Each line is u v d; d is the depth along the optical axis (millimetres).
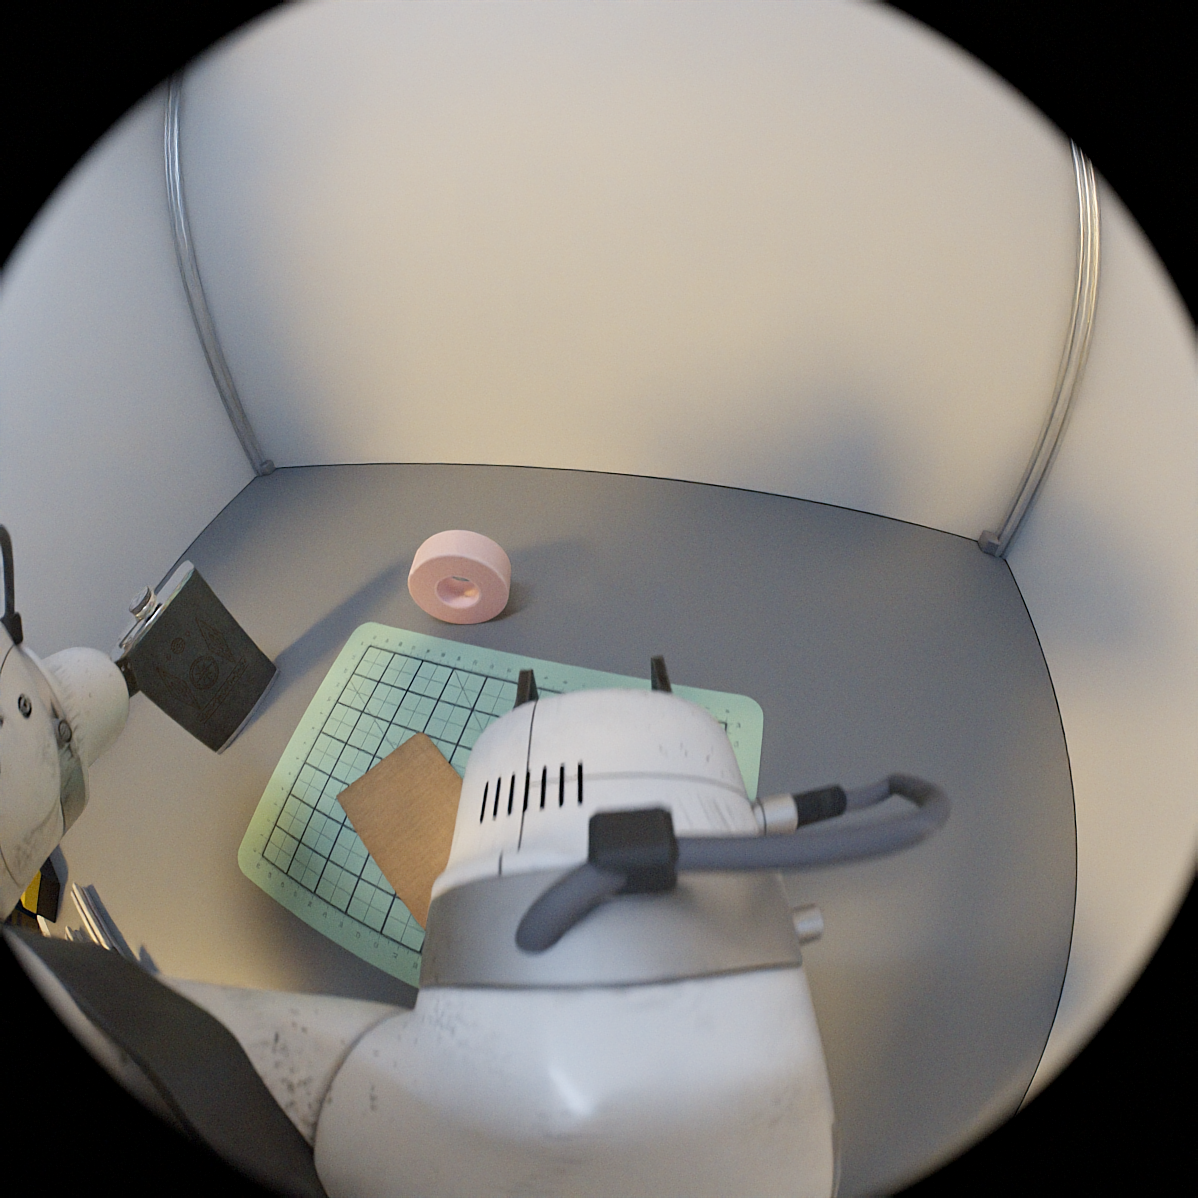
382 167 218
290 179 214
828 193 178
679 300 288
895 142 114
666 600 319
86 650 99
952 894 150
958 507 325
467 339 356
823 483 370
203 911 161
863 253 204
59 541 227
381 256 295
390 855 202
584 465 436
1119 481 129
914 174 129
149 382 309
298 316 353
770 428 349
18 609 164
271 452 533
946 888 154
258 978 139
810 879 182
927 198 140
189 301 312
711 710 256
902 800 199
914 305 216
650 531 371
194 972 124
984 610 281
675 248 255
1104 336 97
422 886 191
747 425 354
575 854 60
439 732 259
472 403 410
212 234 251
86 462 247
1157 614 90
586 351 343
